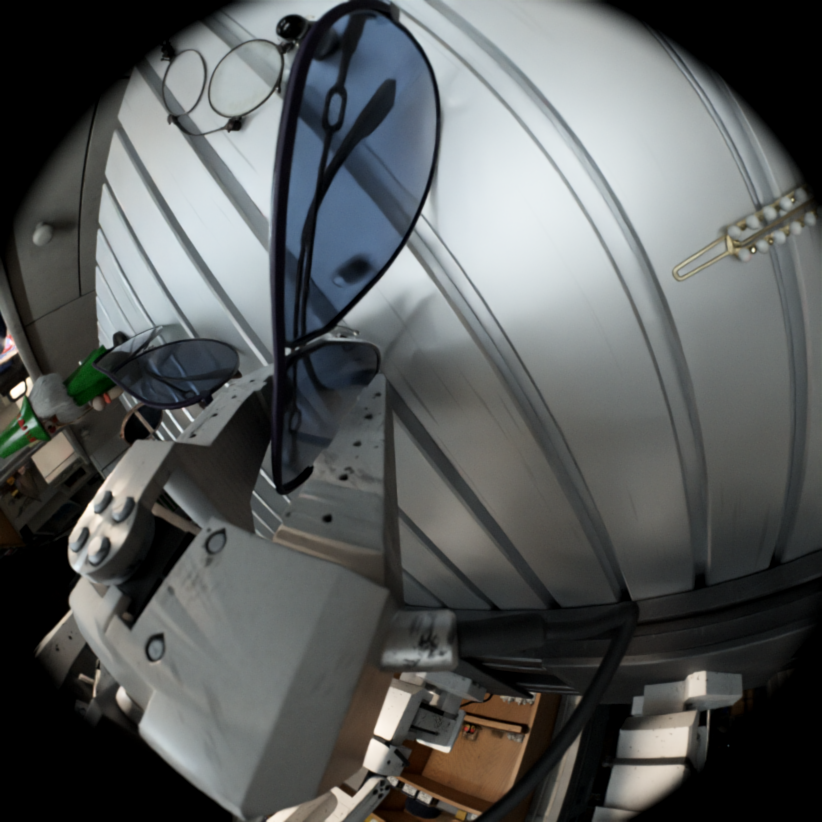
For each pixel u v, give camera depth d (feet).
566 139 0.200
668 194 0.172
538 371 0.322
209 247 0.389
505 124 0.193
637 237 0.208
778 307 0.165
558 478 0.393
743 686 0.316
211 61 0.193
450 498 0.496
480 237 0.266
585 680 0.463
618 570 0.506
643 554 0.406
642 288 0.259
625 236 0.238
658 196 0.177
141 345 0.456
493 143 0.208
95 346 1.810
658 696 0.367
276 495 0.773
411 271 0.312
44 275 0.840
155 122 0.267
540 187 0.218
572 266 0.248
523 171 0.215
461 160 0.227
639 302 0.268
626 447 0.325
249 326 0.482
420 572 0.703
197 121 0.259
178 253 0.421
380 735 0.561
